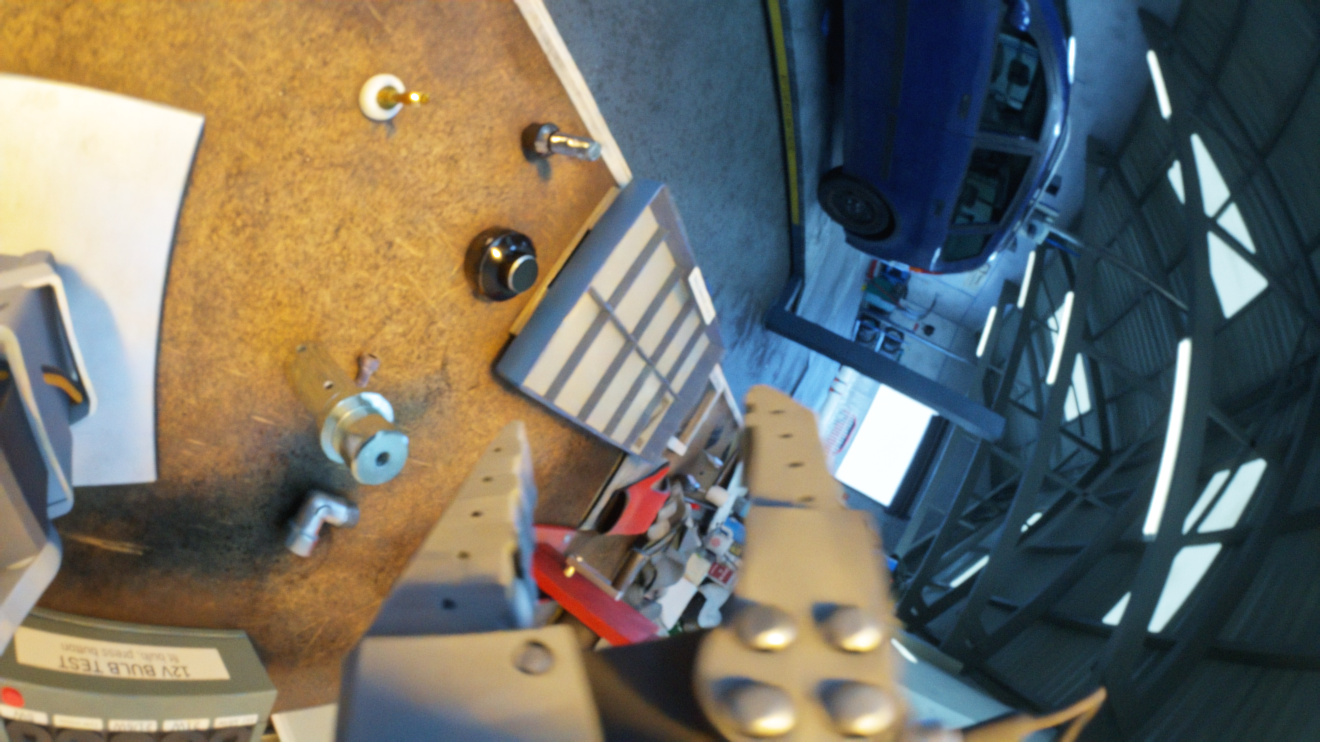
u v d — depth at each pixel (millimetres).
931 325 13128
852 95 2267
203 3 100
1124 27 3096
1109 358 4257
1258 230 1964
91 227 96
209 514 201
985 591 4033
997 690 3217
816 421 98
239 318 188
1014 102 5962
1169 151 3431
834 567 51
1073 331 4564
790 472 82
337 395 188
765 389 113
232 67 129
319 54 160
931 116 1991
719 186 2339
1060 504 5945
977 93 1678
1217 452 2725
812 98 2434
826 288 6098
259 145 160
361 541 322
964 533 10782
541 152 285
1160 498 1641
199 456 188
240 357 195
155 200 118
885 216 3001
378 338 270
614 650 51
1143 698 1186
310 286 217
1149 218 4452
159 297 136
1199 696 867
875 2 1618
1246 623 847
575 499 607
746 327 3776
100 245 102
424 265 276
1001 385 7049
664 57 1535
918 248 3057
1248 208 2077
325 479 273
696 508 1159
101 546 134
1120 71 3753
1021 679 3049
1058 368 4565
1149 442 4792
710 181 2240
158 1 81
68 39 53
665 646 51
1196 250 1876
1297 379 1442
